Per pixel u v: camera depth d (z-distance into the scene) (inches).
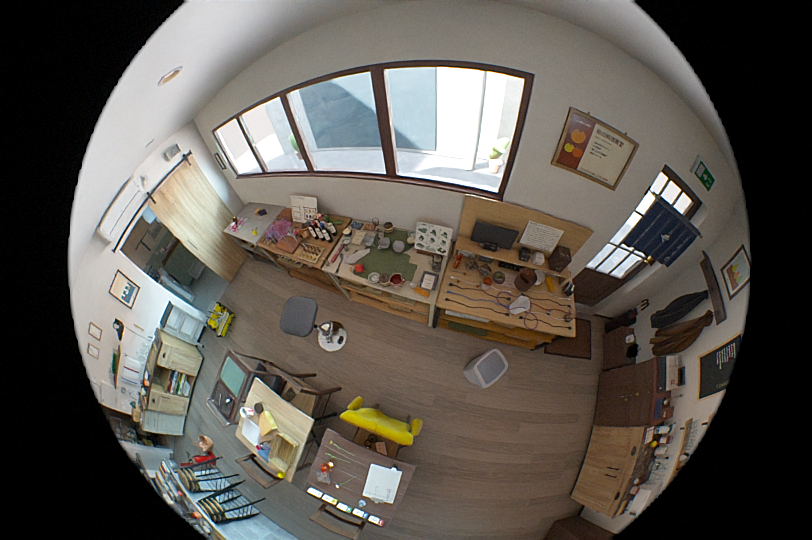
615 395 39.04
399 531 28.02
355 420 37.26
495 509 31.26
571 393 55.97
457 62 25.37
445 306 55.65
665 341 27.93
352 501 25.05
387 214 69.22
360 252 67.11
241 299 93.14
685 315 21.20
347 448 35.28
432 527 29.07
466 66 25.56
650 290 42.92
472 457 48.94
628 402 30.25
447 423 58.56
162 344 40.78
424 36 21.48
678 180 15.64
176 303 59.95
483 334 73.70
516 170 39.92
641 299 49.22
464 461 48.34
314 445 52.74
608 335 61.77
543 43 14.95
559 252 48.44
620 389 38.07
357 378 70.53
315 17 14.92
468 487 40.78
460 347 75.56
